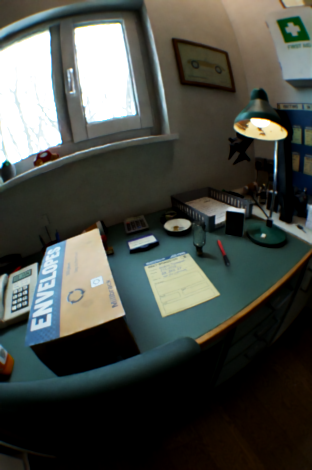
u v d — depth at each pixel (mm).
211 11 460
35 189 663
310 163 617
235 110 851
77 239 464
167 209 919
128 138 827
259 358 788
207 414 607
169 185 905
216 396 682
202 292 404
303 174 671
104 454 454
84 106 676
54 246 454
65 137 708
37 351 199
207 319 339
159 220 813
